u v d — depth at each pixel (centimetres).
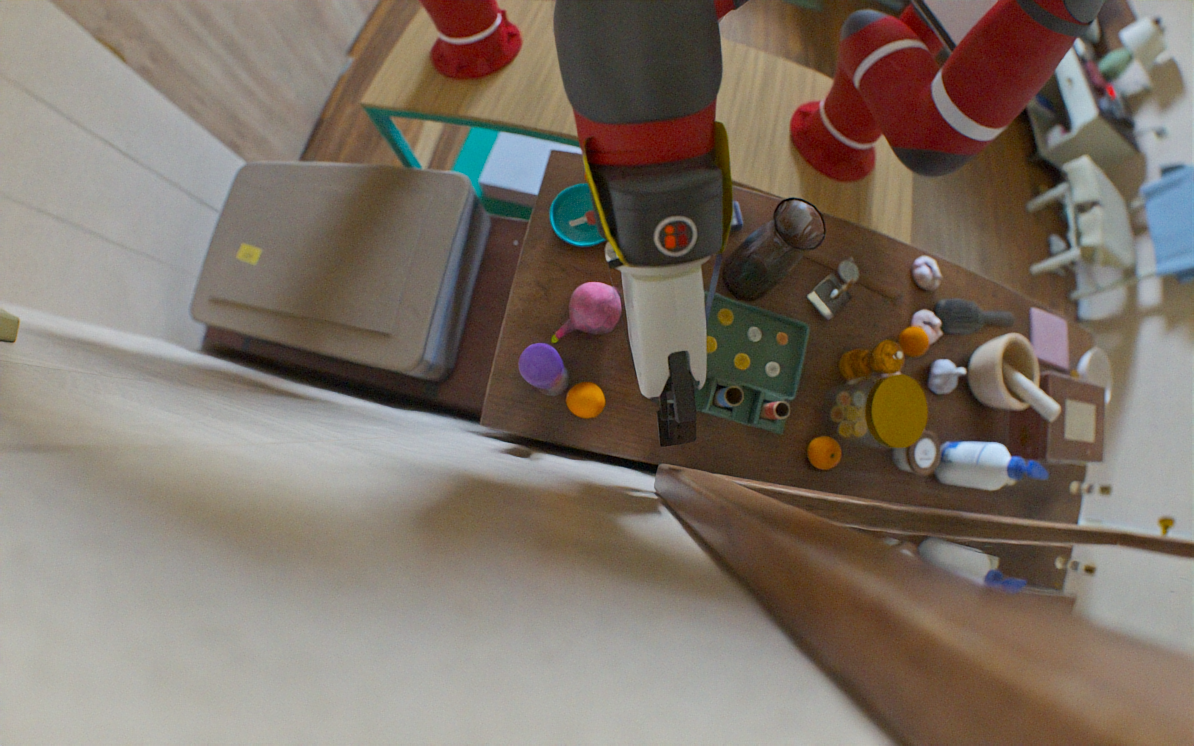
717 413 61.9
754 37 162.8
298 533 11.8
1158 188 88.1
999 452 50.9
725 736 6.7
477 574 13.1
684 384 31.2
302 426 31.5
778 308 66.6
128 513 7.9
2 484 5.1
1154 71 74.5
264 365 113.0
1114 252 105.6
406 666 7.2
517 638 9.6
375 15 165.2
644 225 23.2
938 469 62.5
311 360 98.2
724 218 26.1
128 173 62.3
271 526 11.5
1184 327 84.7
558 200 65.9
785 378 65.2
